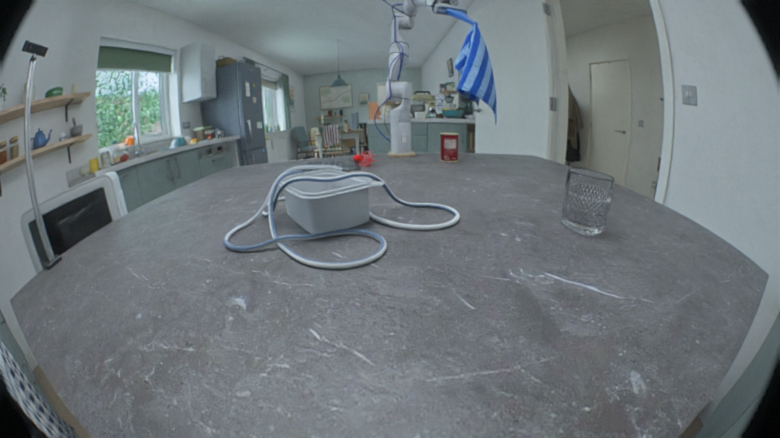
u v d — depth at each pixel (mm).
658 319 142
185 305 212
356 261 290
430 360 166
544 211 435
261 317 209
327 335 193
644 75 1618
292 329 198
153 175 1396
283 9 2389
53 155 610
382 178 724
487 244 328
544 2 1168
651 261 232
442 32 3717
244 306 222
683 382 70
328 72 6799
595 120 2771
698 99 366
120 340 141
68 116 687
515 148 1890
